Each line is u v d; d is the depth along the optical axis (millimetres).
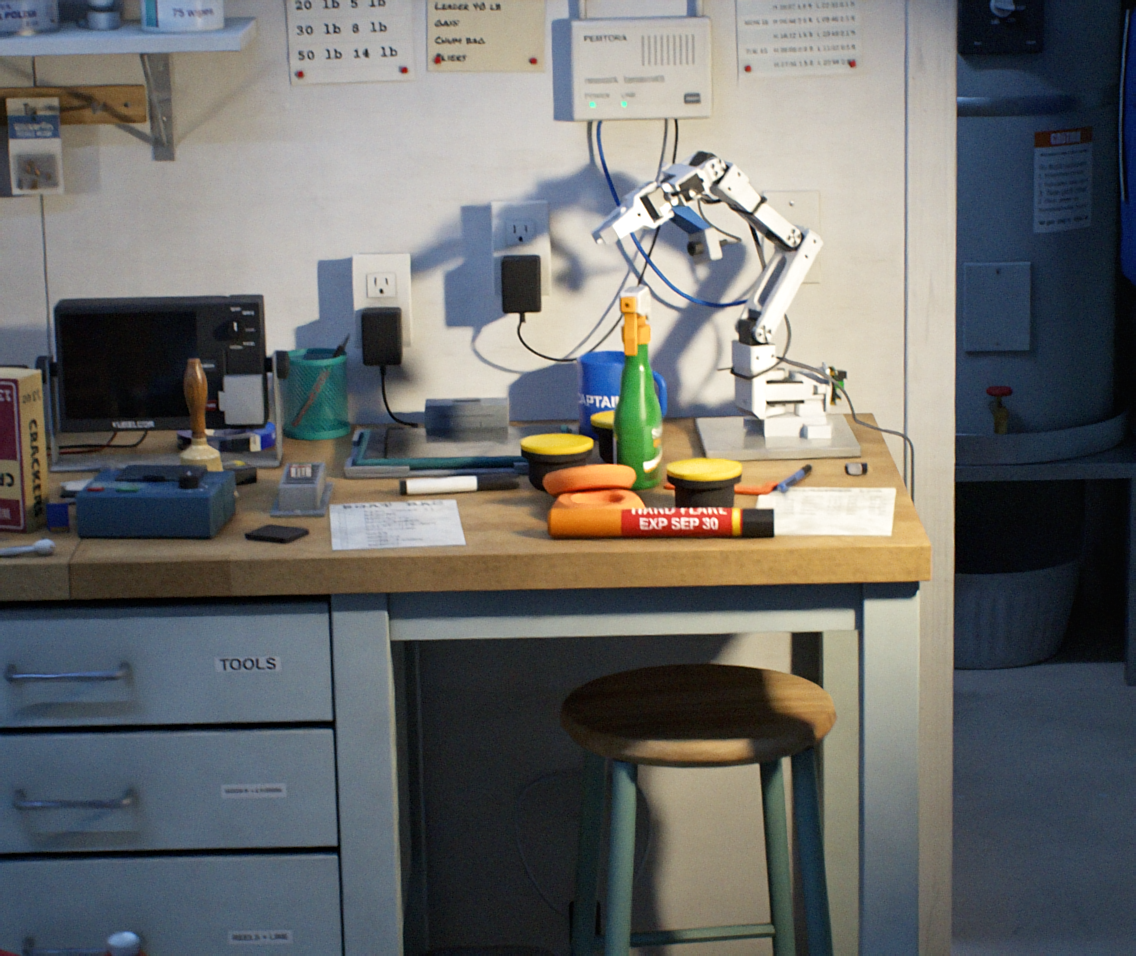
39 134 3868
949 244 3931
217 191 3930
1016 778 5407
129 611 3399
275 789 3443
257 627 3403
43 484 3512
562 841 4119
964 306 5761
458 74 3897
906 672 3411
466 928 4146
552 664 4066
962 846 5092
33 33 3715
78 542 3446
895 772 3436
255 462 3775
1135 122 5527
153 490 3453
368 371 3980
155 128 3908
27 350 3975
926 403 3976
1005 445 5792
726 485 3463
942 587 4030
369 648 3406
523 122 3910
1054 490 6399
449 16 3879
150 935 3481
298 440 3908
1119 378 6333
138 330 3734
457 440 3803
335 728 3503
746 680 3770
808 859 3633
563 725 3672
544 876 4130
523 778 4100
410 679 3987
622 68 3858
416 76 3897
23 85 3901
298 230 3940
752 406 3786
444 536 3431
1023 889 4902
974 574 5934
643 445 3599
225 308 3729
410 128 3912
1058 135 5720
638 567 3364
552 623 3409
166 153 3915
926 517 4009
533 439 3645
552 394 3987
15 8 3699
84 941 3483
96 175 3925
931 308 3949
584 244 3944
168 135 3910
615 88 3864
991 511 6409
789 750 3582
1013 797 5314
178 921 3478
